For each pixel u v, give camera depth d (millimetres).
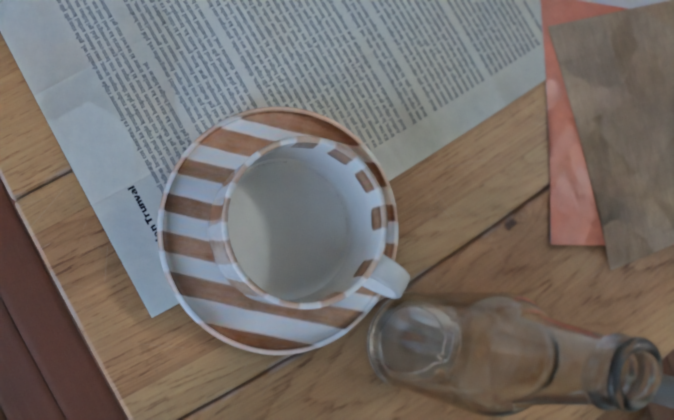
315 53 471
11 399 1154
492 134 461
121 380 434
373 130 461
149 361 436
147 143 460
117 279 446
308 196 443
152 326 440
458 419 425
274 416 428
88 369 1163
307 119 456
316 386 432
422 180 455
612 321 435
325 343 425
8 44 473
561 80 466
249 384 433
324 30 474
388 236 442
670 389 676
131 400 431
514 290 441
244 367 435
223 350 437
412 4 477
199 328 439
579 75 465
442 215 451
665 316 434
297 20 475
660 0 478
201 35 473
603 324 435
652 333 432
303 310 435
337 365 434
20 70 470
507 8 477
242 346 425
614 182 451
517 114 463
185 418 430
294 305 373
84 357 1167
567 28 470
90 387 1158
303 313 434
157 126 462
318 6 477
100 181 456
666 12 472
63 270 447
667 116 459
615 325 434
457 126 461
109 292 444
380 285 414
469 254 446
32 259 1198
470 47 471
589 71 466
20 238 1204
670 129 457
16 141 462
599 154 454
